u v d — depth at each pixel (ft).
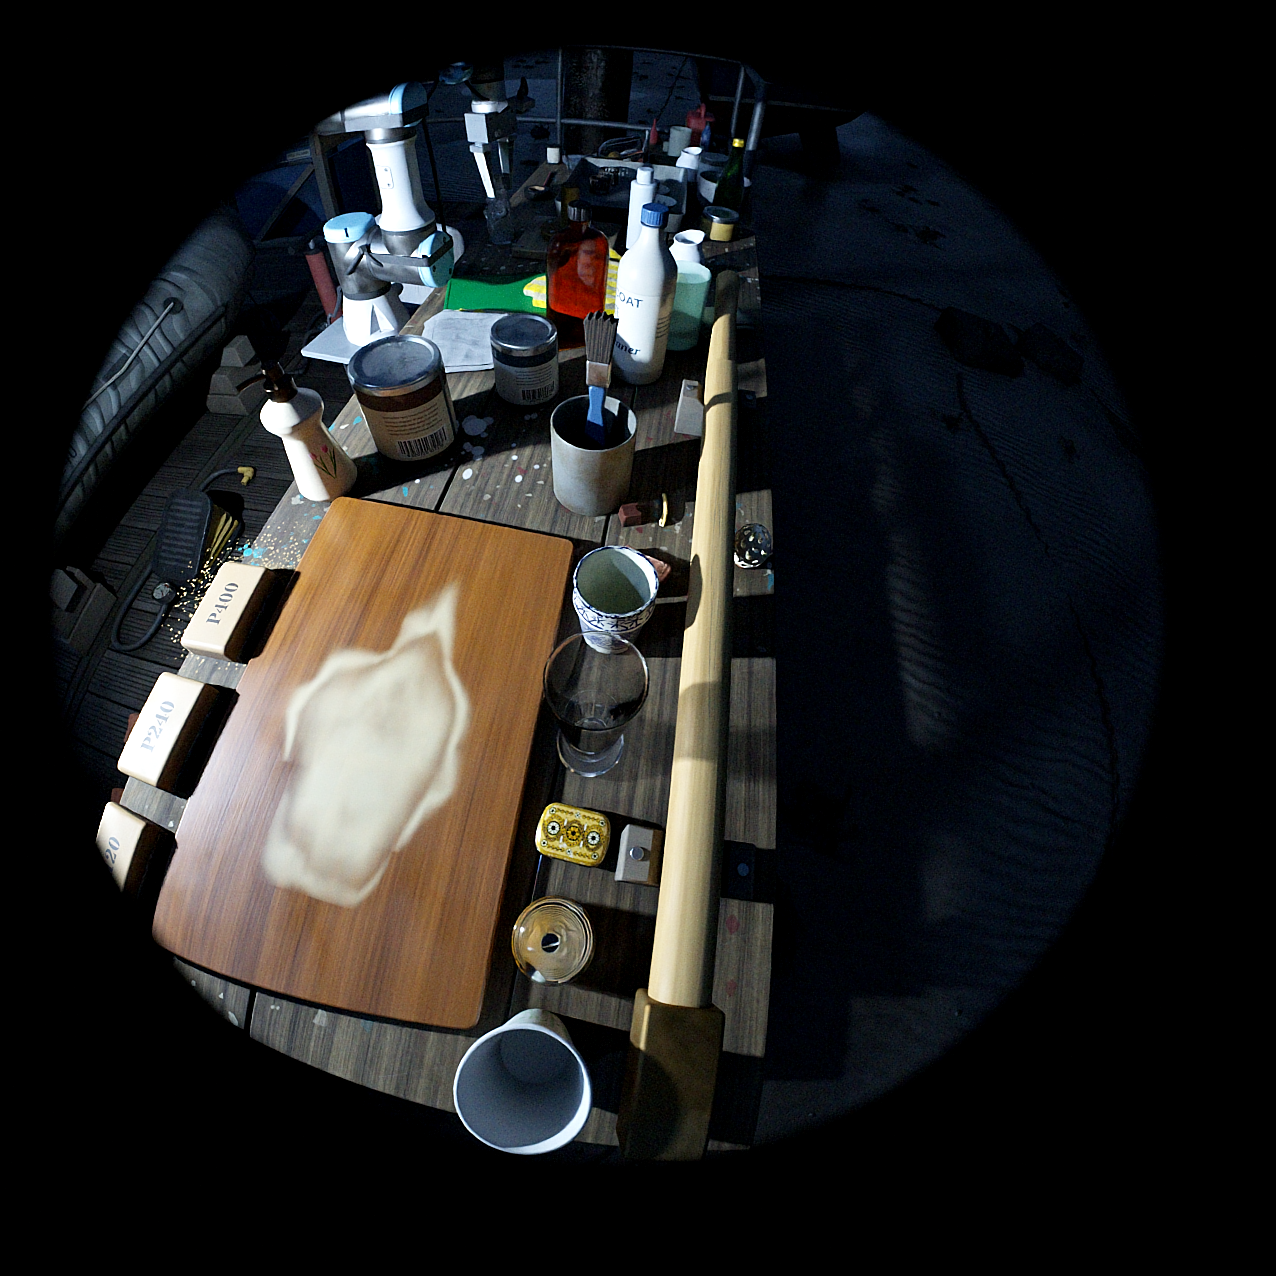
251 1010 1.055
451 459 2.060
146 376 4.028
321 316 7.232
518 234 3.273
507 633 1.609
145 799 1.286
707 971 0.957
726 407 1.878
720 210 3.349
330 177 7.565
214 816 1.252
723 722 1.239
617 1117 0.908
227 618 1.505
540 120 8.171
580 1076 0.887
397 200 2.137
